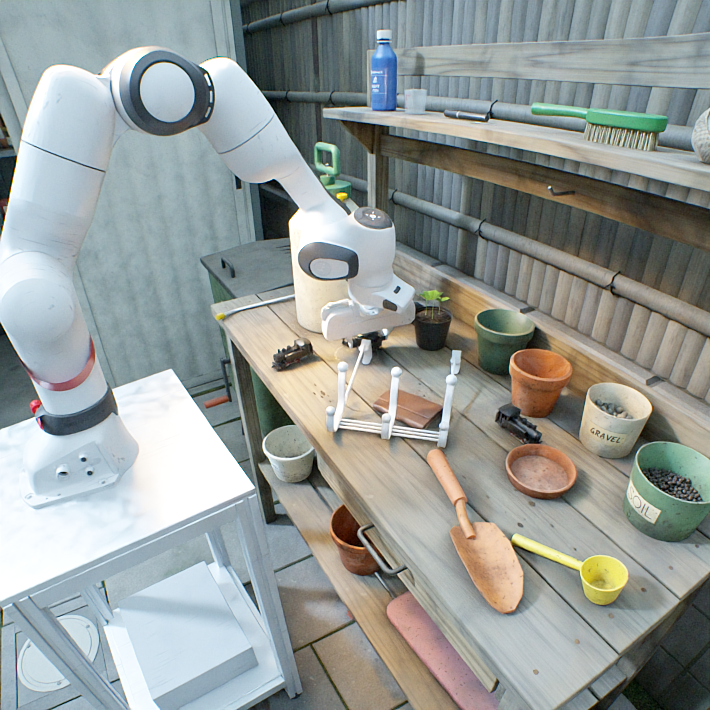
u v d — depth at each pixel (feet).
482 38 3.635
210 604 4.196
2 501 2.568
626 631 1.876
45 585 2.177
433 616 2.434
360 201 6.142
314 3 5.429
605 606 1.974
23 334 1.928
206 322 7.892
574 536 2.279
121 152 5.910
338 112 3.724
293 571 5.465
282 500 4.972
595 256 3.510
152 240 6.747
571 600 2.006
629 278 3.305
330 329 3.342
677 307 3.019
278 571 5.486
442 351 3.659
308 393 3.241
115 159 5.918
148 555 2.476
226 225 7.188
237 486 2.676
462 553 2.124
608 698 3.700
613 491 2.504
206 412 7.843
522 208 3.944
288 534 5.892
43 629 2.293
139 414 3.210
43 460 2.486
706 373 3.027
